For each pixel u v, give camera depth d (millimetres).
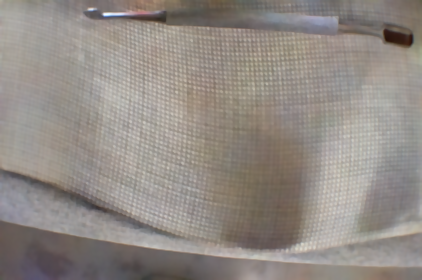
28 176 155
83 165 152
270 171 148
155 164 150
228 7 145
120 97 149
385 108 144
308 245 146
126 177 151
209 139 149
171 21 141
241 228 150
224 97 147
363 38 143
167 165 150
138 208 151
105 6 147
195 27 146
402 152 145
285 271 225
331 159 145
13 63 151
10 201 156
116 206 151
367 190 146
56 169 153
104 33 148
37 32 150
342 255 151
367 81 143
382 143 145
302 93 146
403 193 145
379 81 143
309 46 144
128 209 151
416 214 144
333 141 145
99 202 151
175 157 150
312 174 145
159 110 149
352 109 144
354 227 146
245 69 146
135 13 143
